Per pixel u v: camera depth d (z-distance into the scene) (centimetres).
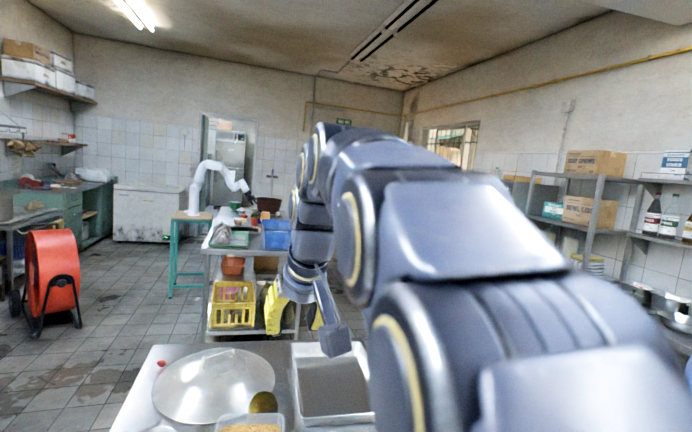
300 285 37.4
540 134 353.0
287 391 107.6
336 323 32.3
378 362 8.5
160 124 570.4
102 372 235.7
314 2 329.7
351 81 635.5
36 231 272.9
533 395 6.3
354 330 333.3
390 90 666.6
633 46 274.2
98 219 514.1
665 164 236.0
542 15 309.0
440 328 7.1
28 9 424.1
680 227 238.2
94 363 244.1
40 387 217.7
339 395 108.3
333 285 447.8
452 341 6.9
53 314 303.6
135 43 539.5
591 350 7.1
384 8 326.6
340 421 95.1
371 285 11.1
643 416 6.4
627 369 7.0
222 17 392.4
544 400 6.3
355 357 130.5
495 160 414.8
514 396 6.2
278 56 523.8
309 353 127.9
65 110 510.9
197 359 108.4
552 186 318.8
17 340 262.8
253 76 597.7
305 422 92.7
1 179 392.0
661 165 237.9
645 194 258.8
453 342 6.9
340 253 12.9
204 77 577.6
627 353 7.2
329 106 640.1
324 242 33.8
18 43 384.7
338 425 96.0
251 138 967.6
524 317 7.6
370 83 635.0
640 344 7.4
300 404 100.1
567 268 9.2
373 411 9.2
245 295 334.9
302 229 32.9
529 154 365.2
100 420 196.6
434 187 11.5
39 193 400.7
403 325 7.8
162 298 355.7
